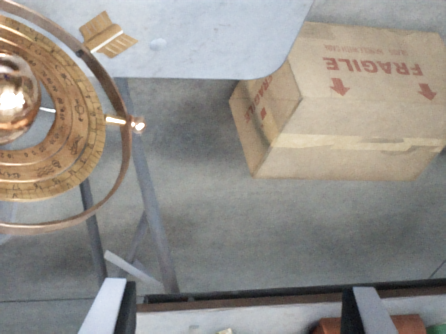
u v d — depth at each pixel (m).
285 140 1.883
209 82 2.063
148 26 0.808
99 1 0.775
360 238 2.770
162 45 0.829
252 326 1.347
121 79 1.695
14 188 0.542
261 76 0.888
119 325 0.154
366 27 1.992
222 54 0.853
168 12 0.798
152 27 0.810
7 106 0.557
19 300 2.729
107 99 2.053
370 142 1.941
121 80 1.693
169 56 0.844
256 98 1.976
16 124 0.565
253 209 2.529
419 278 3.073
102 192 2.342
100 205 0.559
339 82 1.837
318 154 1.944
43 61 0.631
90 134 0.603
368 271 2.960
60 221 0.536
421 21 2.016
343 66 1.876
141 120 0.629
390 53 1.948
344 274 2.947
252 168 1.974
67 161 0.577
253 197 2.479
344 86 1.833
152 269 2.706
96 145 0.599
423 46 1.998
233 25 0.824
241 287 2.896
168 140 2.211
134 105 2.085
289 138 1.880
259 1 0.805
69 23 0.789
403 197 2.617
